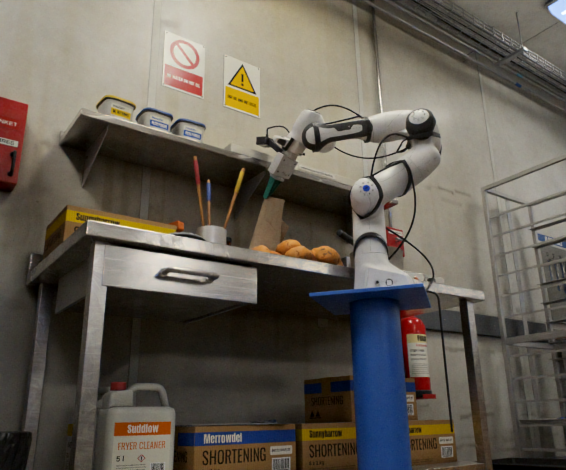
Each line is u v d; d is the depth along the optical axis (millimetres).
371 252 1813
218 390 2195
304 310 2398
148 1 2506
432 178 3404
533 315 3655
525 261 3774
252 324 2369
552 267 3933
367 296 1718
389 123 2035
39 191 1997
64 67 2182
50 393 1840
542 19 3897
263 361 2351
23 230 1929
